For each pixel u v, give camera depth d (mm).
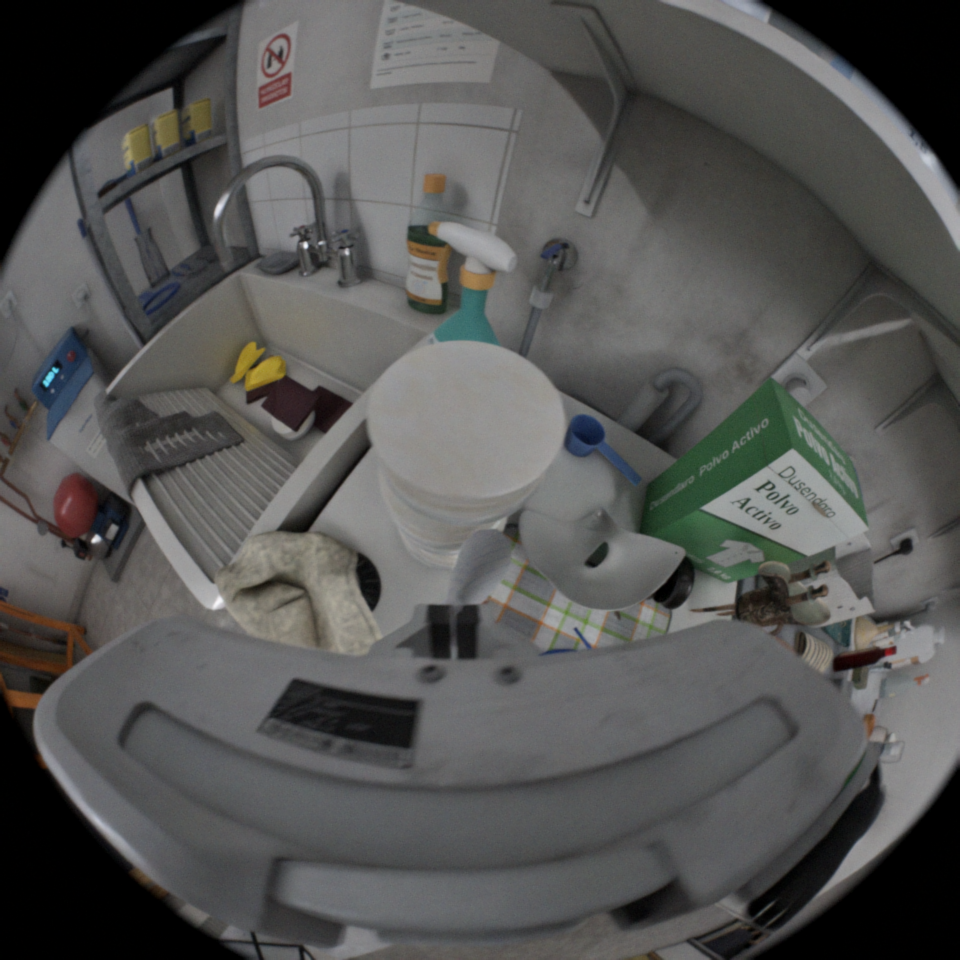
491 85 167
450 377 157
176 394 472
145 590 739
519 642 89
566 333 465
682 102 103
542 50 82
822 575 265
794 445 174
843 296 172
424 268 403
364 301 476
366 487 357
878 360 181
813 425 207
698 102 86
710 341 350
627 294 363
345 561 274
